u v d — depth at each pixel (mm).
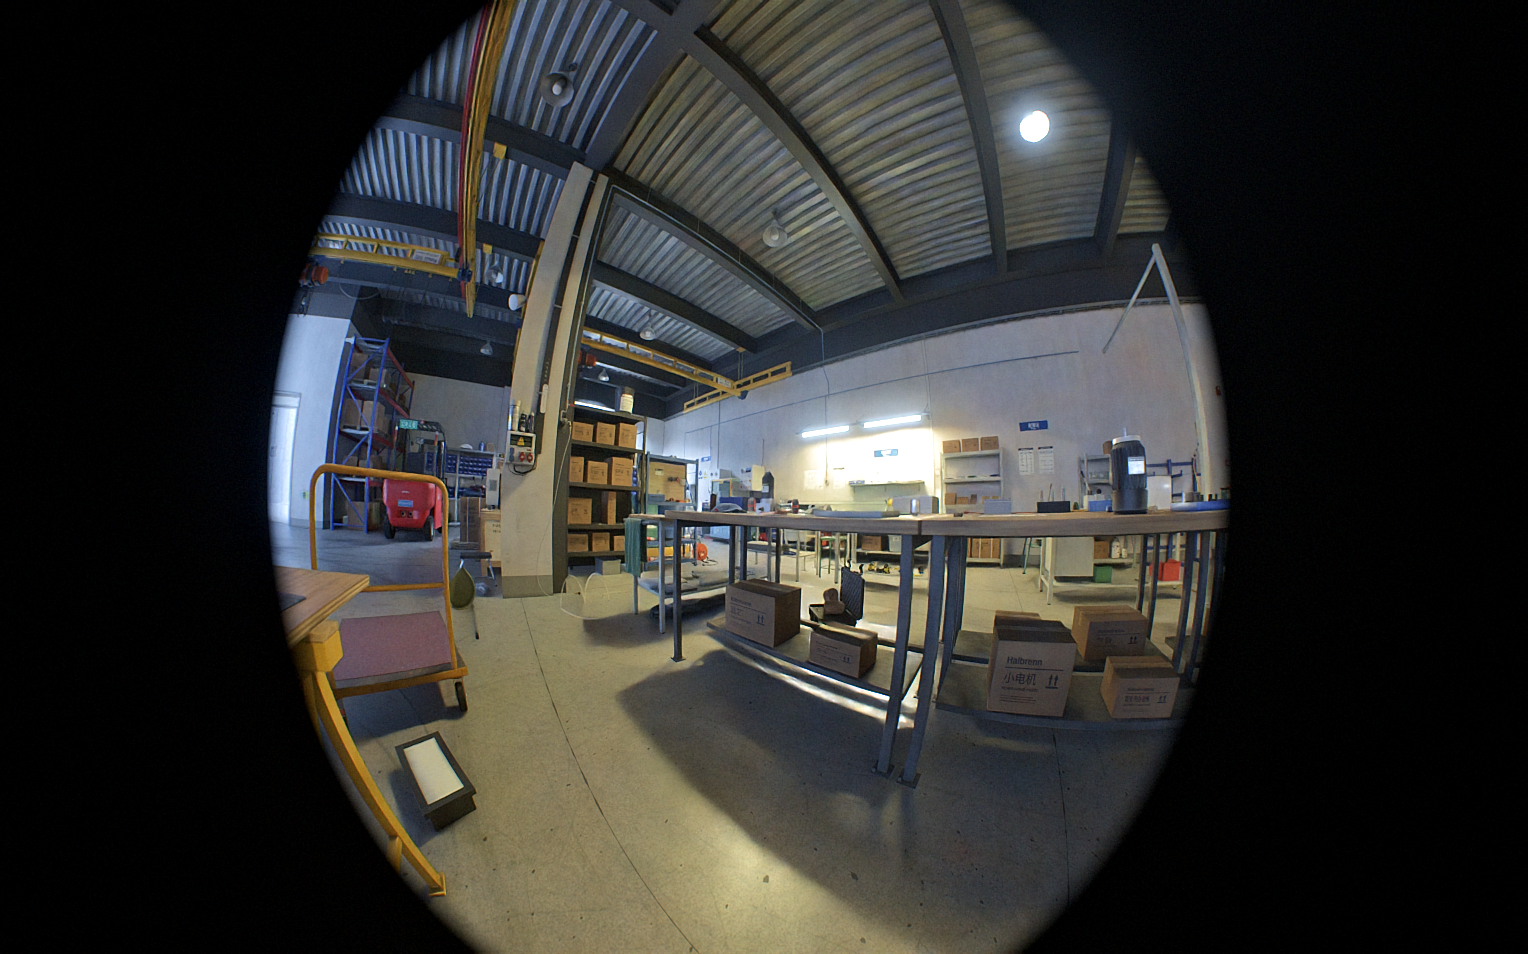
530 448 2531
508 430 2365
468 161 1415
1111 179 1373
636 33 1513
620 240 4862
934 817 603
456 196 2658
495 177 2683
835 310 6959
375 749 368
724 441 9885
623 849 544
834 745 1058
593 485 3808
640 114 2580
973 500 4479
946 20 915
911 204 3779
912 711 1199
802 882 488
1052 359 3640
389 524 3237
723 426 9966
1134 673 428
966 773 732
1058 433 3619
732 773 921
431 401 6102
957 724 1017
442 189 2374
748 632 1752
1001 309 4306
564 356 2876
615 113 2186
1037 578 3050
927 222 4034
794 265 5668
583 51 1533
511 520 2460
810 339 7665
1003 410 4394
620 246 4984
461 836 346
